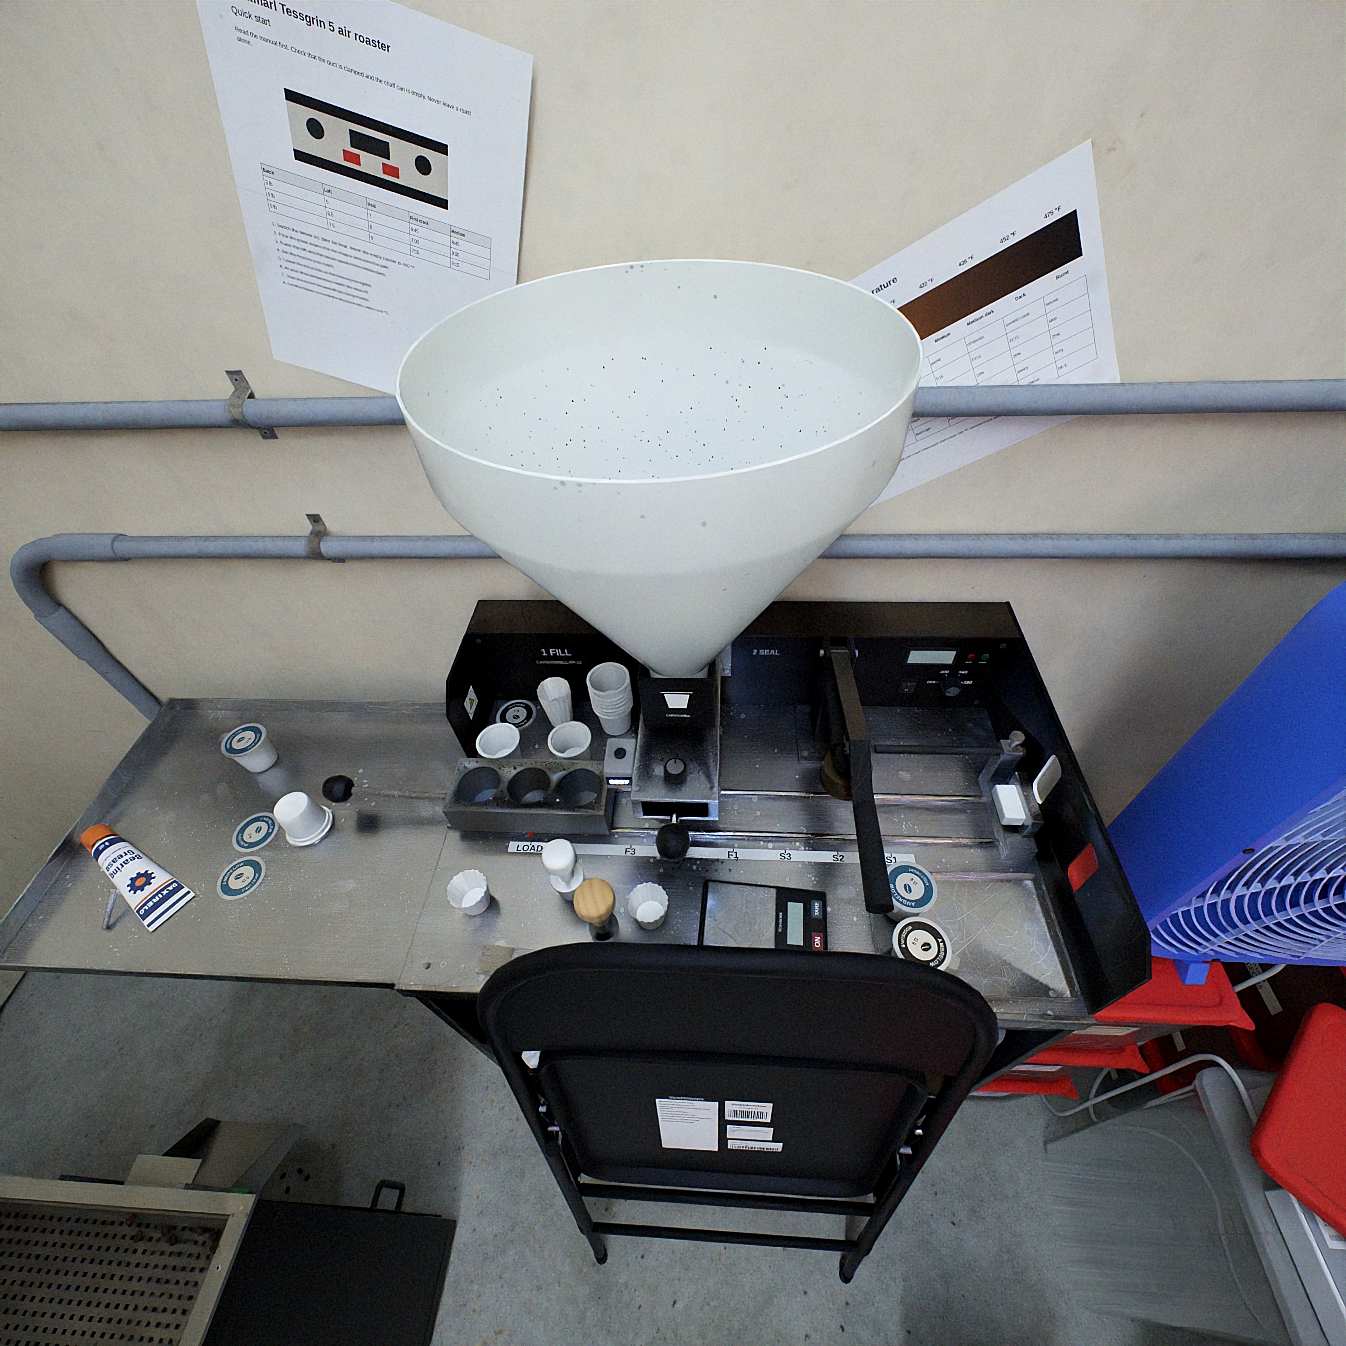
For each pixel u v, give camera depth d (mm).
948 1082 635
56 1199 642
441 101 451
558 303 501
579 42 432
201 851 734
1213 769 570
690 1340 1044
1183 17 408
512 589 805
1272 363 558
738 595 386
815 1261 1100
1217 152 456
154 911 683
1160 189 473
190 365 613
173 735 849
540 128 467
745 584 369
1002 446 628
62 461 701
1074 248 503
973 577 750
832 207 493
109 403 628
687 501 300
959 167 470
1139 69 427
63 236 537
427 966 628
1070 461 636
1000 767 693
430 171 484
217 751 828
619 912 657
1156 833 643
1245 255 501
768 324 512
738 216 500
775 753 779
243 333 588
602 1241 1129
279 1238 682
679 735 627
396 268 537
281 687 981
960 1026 555
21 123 482
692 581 345
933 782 742
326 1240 764
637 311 525
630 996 560
